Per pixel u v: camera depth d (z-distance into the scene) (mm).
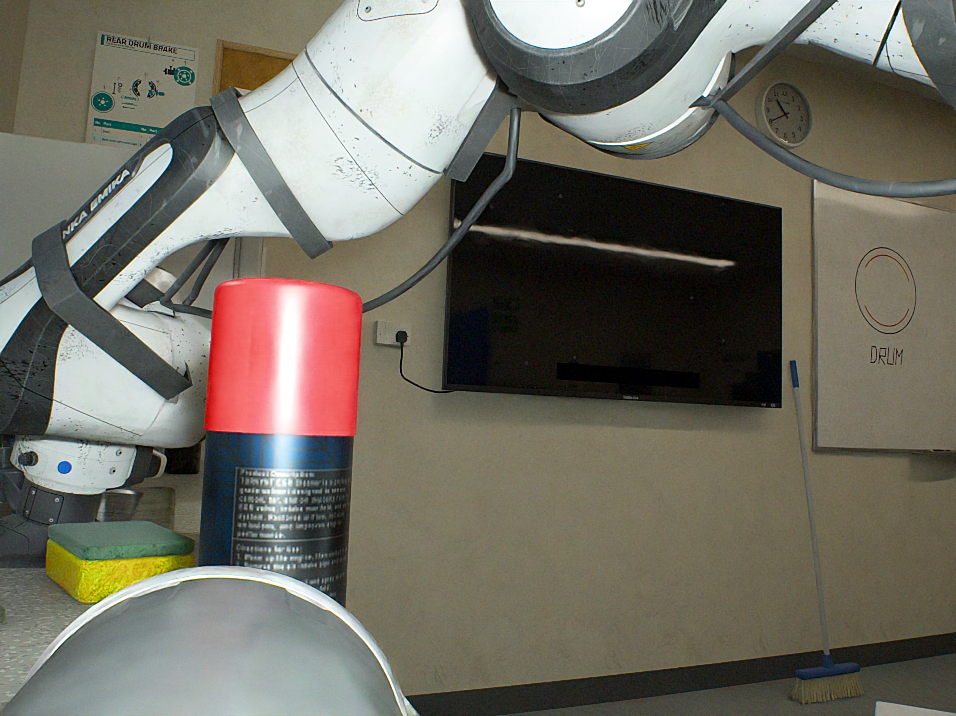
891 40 325
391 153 415
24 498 571
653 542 2866
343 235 454
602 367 2741
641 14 294
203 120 408
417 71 394
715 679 2934
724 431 3024
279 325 203
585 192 2765
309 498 204
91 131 2217
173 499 883
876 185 298
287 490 201
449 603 2551
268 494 200
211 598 129
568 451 2756
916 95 3601
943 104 3674
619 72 309
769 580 3063
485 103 409
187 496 941
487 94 406
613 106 334
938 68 322
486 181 2619
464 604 2570
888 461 3360
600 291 2760
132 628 115
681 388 2866
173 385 496
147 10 2310
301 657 110
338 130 407
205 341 538
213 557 202
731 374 2959
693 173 3051
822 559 3177
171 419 513
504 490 2652
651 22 297
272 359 202
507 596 2630
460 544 2579
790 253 3218
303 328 205
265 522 199
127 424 494
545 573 2690
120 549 415
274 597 138
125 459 593
